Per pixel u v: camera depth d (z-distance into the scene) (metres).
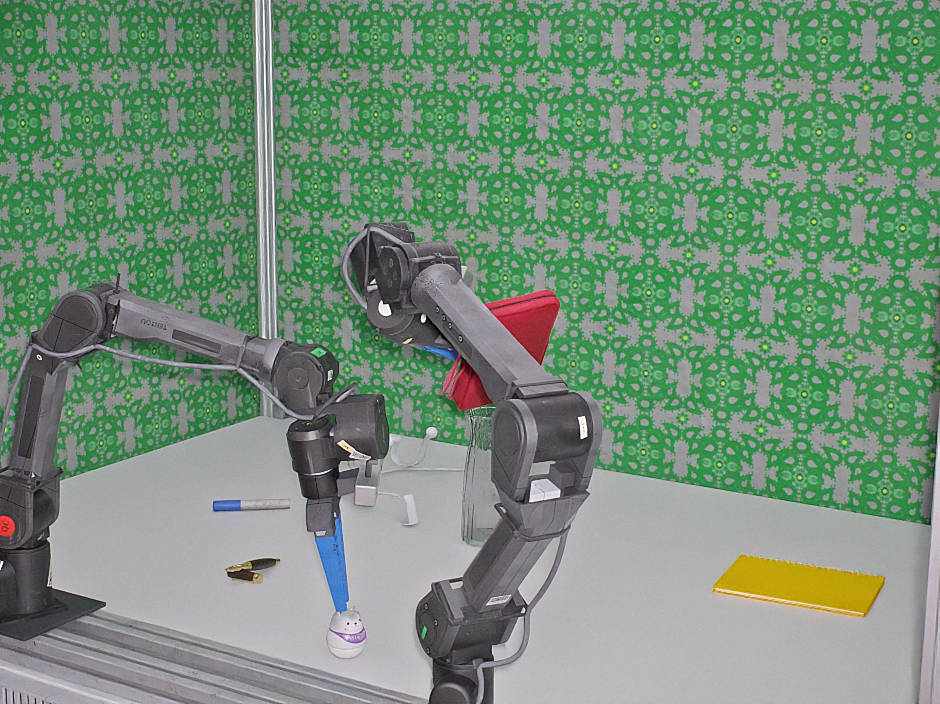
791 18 2.378
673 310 2.570
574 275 2.659
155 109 2.699
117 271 2.663
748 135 2.447
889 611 2.035
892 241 2.354
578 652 1.889
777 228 2.449
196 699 1.683
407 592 2.089
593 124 2.589
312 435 1.743
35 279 2.501
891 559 2.240
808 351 2.457
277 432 2.930
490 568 1.432
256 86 2.920
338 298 2.940
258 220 2.974
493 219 2.726
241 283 2.960
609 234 2.609
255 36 2.900
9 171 2.427
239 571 2.125
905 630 1.969
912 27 2.283
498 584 1.442
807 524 2.399
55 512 1.895
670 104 2.509
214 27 2.808
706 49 2.460
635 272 2.596
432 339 1.660
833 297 2.419
